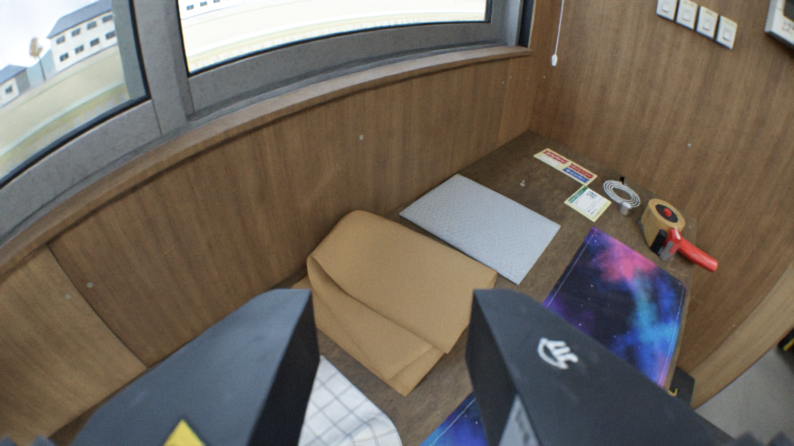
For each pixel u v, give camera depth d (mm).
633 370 55
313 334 94
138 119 289
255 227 447
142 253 325
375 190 605
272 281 521
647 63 624
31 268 204
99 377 317
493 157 847
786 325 501
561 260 580
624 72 686
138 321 351
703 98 549
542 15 729
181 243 365
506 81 757
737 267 626
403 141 594
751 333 620
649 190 785
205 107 379
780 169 434
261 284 505
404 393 399
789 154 398
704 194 652
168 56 279
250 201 421
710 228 669
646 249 604
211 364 59
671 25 519
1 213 177
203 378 55
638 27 589
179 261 373
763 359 996
